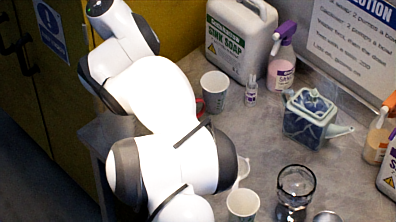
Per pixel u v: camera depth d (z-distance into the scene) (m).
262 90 2.054
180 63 2.121
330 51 1.922
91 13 1.447
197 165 1.123
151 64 1.221
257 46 1.946
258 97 2.038
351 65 1.888
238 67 2.016
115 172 1.108
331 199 1.821
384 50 1.763
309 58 2.015
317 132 1.845
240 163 1.875
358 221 1.780
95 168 2.065
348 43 1.849
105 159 1.900
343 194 1.831
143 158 1.108
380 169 1.795
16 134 3.037
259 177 1.863
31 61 2.331
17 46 2.194
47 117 2.540
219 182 1.142
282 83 2.003
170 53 2.207
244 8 1.928
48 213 2.791
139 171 1.100
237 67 2.020
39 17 2.053
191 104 1.162
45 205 2.814
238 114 1.997
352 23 1.797
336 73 1.961
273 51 1.907
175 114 1.148
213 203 1.812
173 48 2.203
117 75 1.306
